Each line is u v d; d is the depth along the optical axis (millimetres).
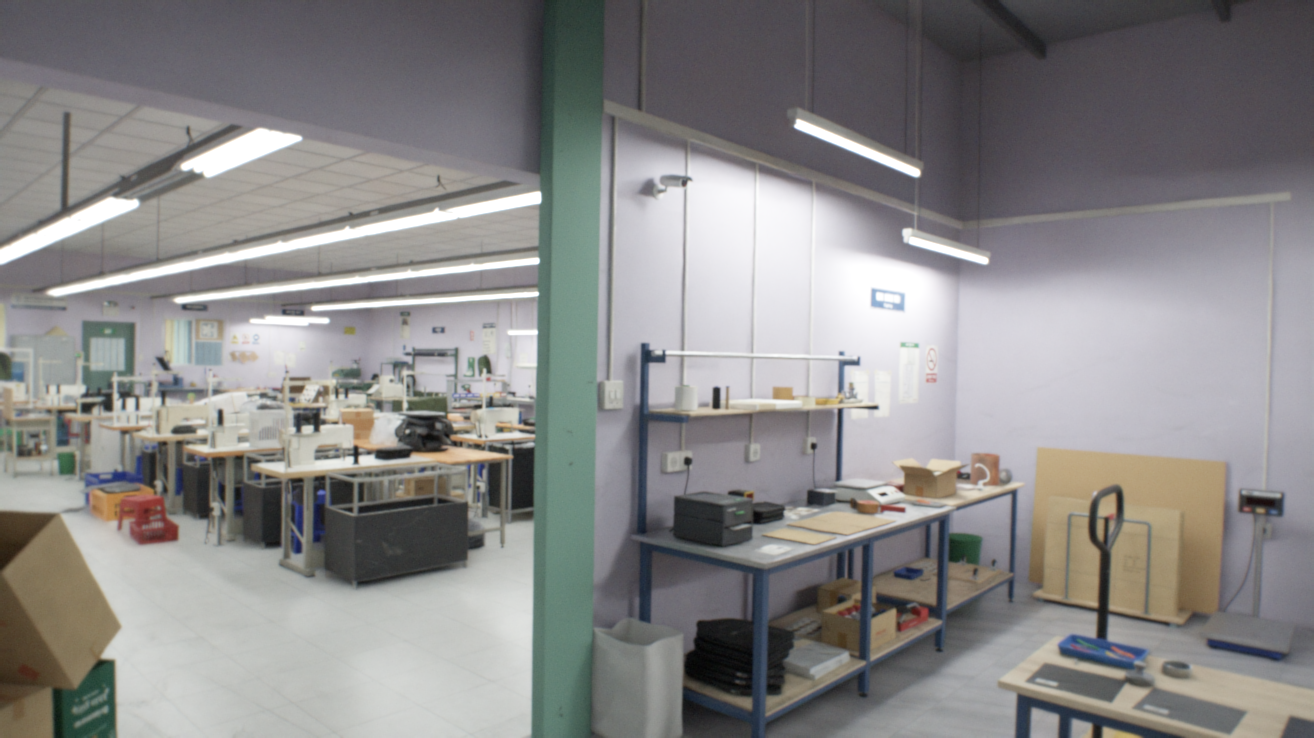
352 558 5452
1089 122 5640
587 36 3291
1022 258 5954
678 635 3378
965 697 3862
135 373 15446
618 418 3612
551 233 3182
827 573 4943
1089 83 5638
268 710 3554
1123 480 5459
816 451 4816
